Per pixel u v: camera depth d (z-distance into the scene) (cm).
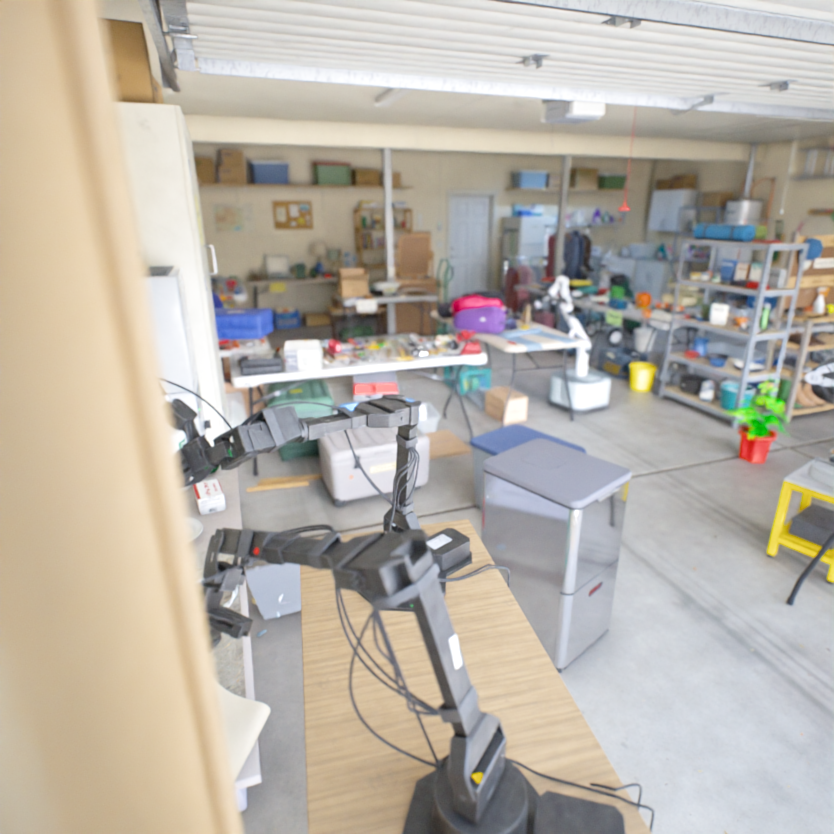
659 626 248.6
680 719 203.3
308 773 85.1
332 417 103.8
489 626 115.3
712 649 235.7
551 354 718.8
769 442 402.4
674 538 315.4
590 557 212.4
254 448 90.5
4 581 11.9
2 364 13.1
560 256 815.4
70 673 15.0
